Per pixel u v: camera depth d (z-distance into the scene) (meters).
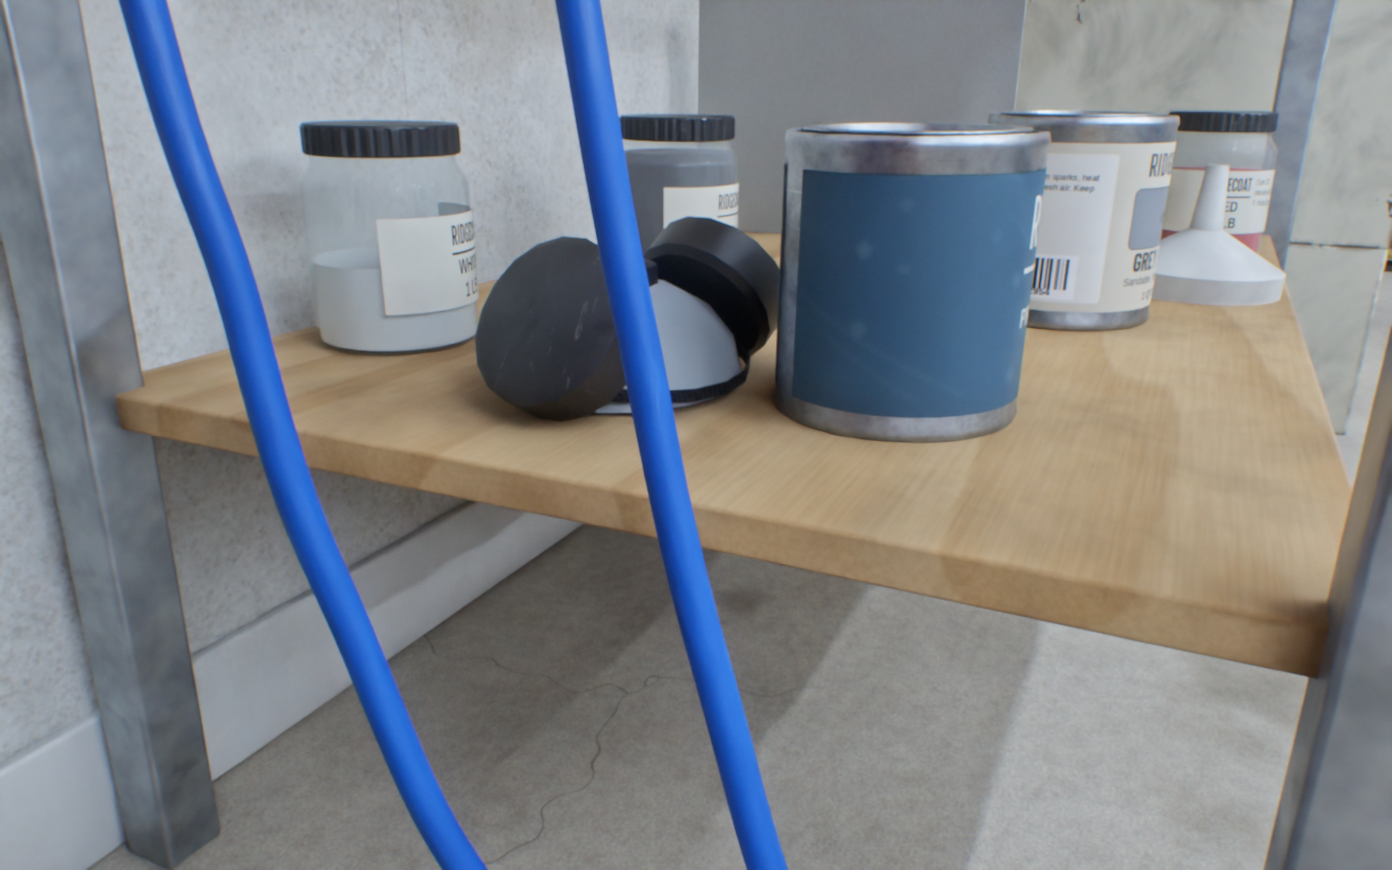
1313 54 0.973
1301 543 0.341
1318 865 0.293
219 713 0.633
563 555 0.941
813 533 0.351
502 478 0.404
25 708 0.530
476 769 0.650
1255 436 0.444
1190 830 0.603
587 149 0.289
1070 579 0.318
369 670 0.344
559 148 0.888
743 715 0.321
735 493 0.378
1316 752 0.285
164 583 0.533
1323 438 0.442
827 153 0.412
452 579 0.826
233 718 0.644
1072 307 0.624
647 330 0.299
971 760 0.663
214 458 0.613
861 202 0.407
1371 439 0.275
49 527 0.527
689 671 0.757
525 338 0.444
